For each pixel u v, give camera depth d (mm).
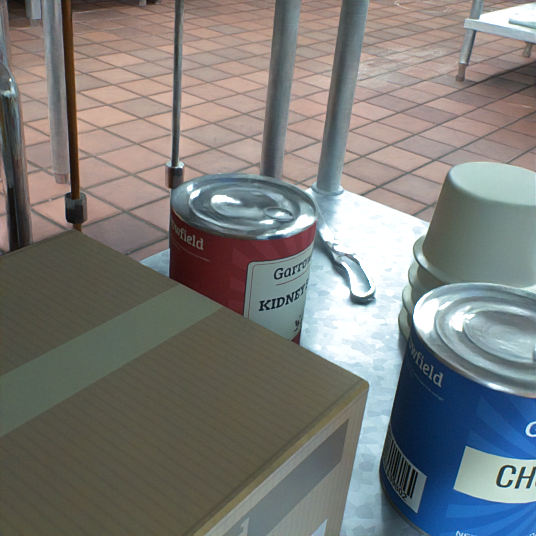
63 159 1780
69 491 411
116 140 2107
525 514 612
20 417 458
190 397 487
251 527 445
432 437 605
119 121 2244
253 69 2899
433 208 1893
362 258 1052
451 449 595
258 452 449
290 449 455
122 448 442
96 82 2558
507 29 2807
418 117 2549
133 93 2493
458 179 823
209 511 407
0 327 536
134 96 2467
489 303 659
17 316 550
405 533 647
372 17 4009
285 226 755
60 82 1690
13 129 1116
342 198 1259
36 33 3047
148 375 503
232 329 560
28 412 462
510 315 645
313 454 482
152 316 565
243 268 741
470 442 582
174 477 426
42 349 518
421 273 881
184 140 2157
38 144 2024
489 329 622
